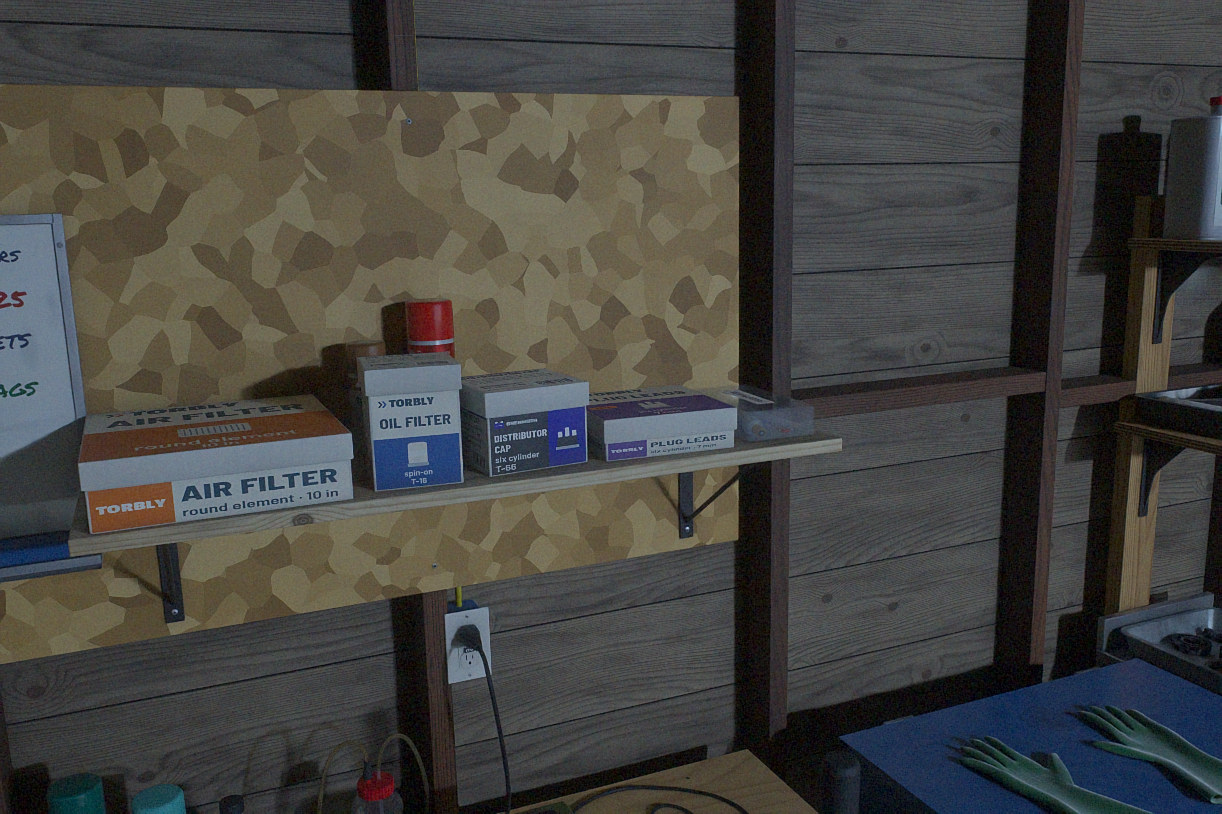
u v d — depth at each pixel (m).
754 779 1.767
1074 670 2.311
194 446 1.146
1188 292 2.248
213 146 1.352
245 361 1.413
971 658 2.181
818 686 2.033
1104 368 2.189
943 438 2.049
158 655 1.532
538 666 1.783
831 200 1.854
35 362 1.306
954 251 1.981
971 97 1.935
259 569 1.468
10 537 1.329
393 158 1.444
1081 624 2.295
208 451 1.135
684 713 1.919
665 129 1.596
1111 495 2.262
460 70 1.559
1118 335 2.188
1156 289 2.085
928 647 2.128
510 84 1.592
